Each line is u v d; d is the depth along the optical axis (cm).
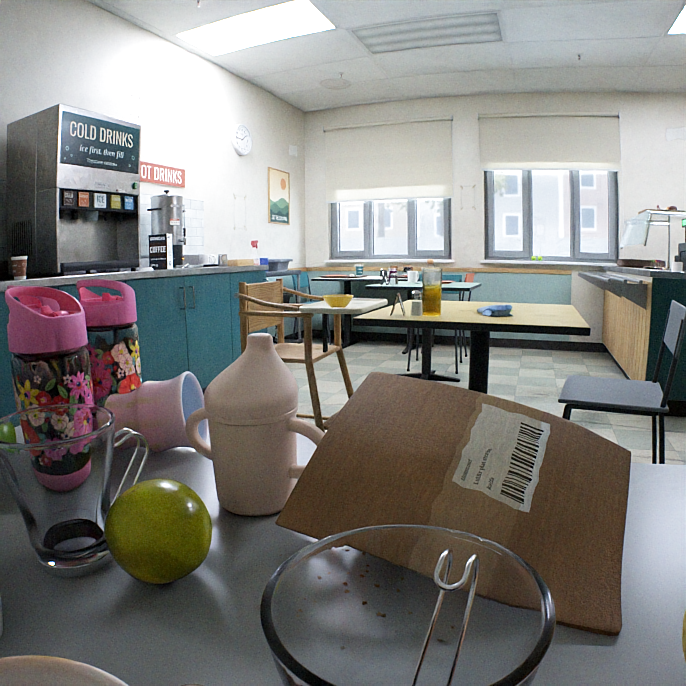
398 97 511.2
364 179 548.9
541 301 497.1
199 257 365.5
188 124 375.4
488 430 31.6
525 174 489.8
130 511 25.0
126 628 22.4
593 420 273.2
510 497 27.8
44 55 241.1
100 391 50.5
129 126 249.6
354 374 407.6
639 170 439.2
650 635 20.6
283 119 520.3
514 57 380.3
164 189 357.7
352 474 29.9
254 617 24.3
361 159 546.9
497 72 420.1
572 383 183.3
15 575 25.5
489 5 292.0
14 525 31.3
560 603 22.8
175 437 45.3
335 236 579.4
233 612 24.6
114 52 290.9
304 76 444.3
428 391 35.5
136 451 33.2
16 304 33.3
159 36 328.7
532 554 25.3
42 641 20.6
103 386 50.5
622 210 452.4
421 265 541.0
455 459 29.6
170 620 23.4
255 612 24.7
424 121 514.4
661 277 258.9
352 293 574.8
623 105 434.1
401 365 439.6
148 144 335.8
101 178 235.8
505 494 27.9
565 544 25.8
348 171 554.6
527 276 499.1
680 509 32.6
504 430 31.6
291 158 543.9
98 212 247.4
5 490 36.6
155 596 25.4
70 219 239.6
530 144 476.1
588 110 449.0
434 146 514.6
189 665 20.2
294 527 28.3
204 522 27.0
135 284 257.8
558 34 325.3
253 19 317.6
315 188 574.5
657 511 32.8
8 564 26.5
